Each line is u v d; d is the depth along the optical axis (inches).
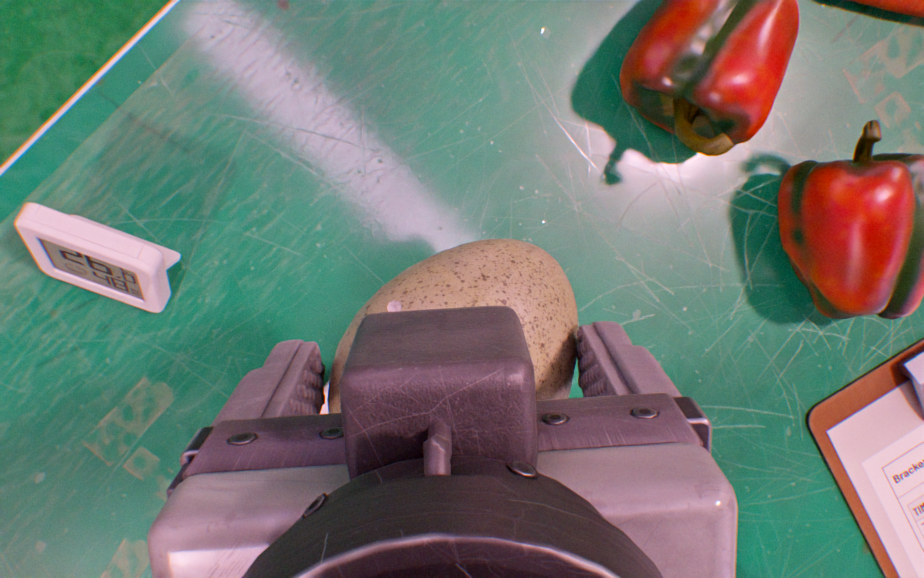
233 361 16.49
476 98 16.82
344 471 4.48
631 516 4.12
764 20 14.77
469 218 16.98
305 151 16.40
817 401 18.40
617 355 6.97
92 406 16.16
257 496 4.26
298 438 5.00
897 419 18.55
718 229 17.78
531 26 16.88
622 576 3.16
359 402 4.10
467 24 16.69
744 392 18.13
